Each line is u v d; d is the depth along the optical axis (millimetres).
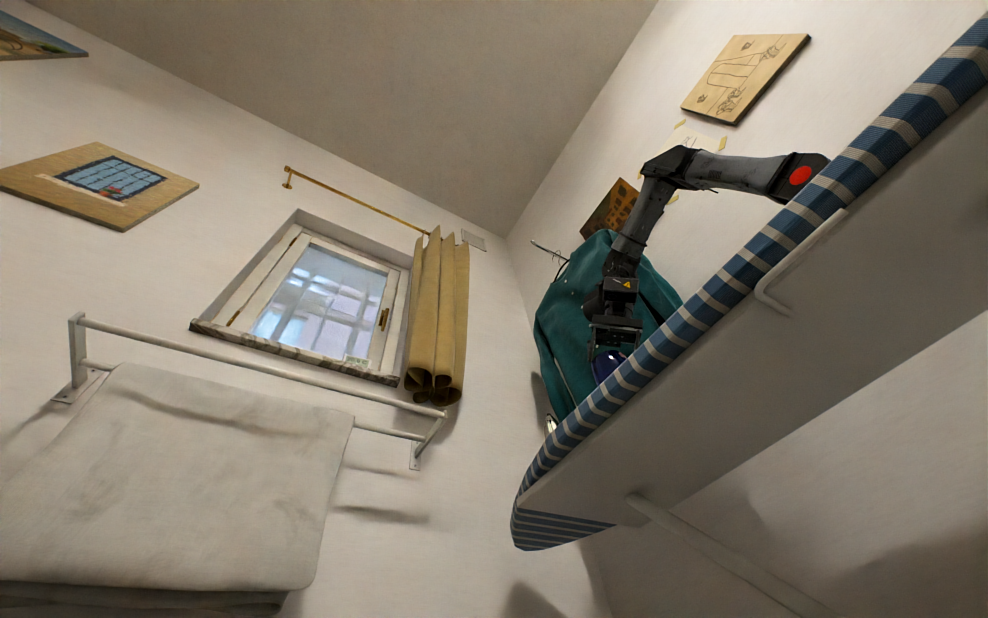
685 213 1095
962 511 475
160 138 1302
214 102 1729
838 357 468
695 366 447
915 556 495
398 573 681
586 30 1793
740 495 701
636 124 1520
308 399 848
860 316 425
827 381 497
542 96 1944
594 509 657
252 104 1826
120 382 600
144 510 499
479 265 1903
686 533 527
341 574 636
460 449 965
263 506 567
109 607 482
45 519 442
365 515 726
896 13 775
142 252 913
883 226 352
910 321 441
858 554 541
